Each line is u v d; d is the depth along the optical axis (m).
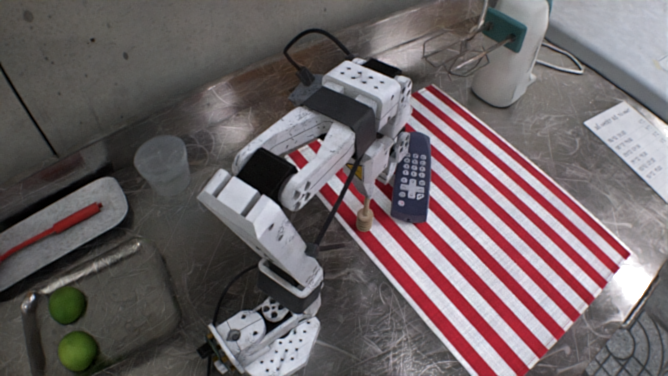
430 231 0.521
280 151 0.293
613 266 0.480
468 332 0.438
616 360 1.186
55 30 0.436
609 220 0.527
